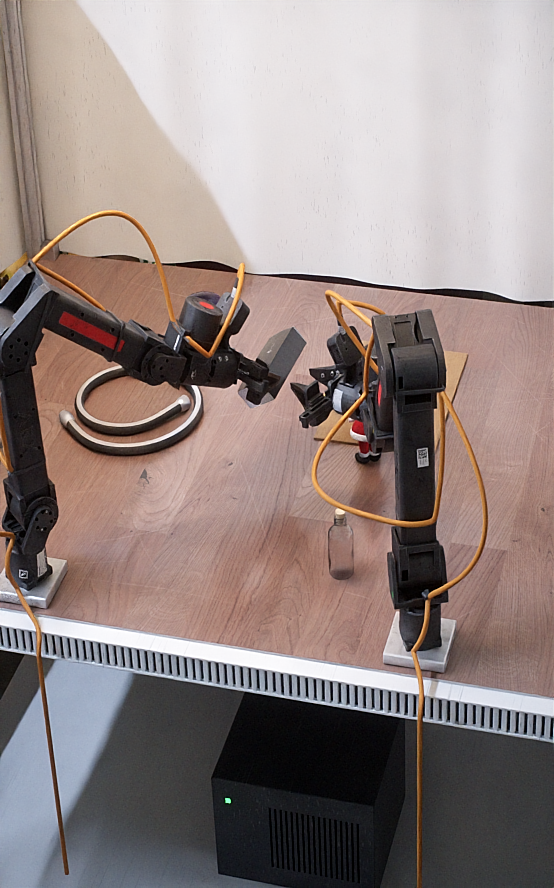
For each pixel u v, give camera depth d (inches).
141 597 110.91
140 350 108.79
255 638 107.50
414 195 134.14
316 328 134.02
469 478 118.82
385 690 103.87
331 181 135.96
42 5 135.24
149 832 134.45
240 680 106.62
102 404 127.51
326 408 113.41
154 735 142.45
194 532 115.69
